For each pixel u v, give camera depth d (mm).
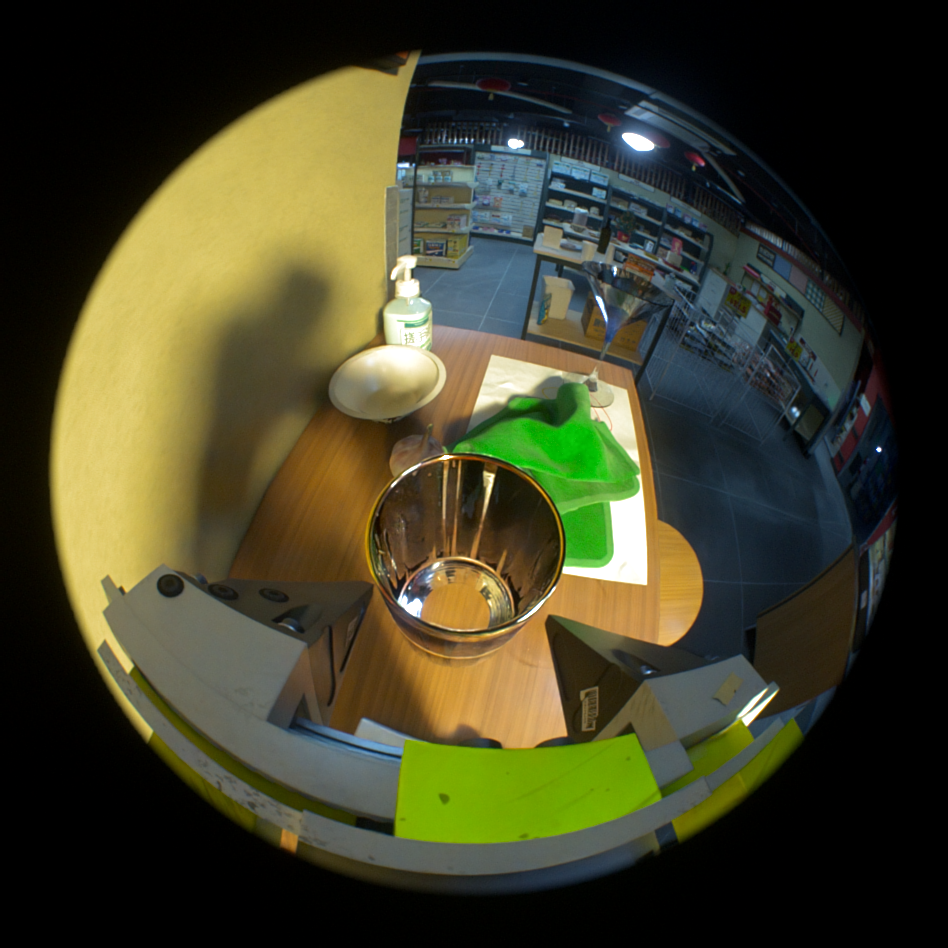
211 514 212
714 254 3240
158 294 85
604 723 54
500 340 481
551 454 314
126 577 91
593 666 71
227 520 236
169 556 153
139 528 117
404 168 2236
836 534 1415
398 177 2193
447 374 418
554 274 3319
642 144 1251
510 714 197
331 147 151
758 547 1346
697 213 2712
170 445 150
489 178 3463
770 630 822
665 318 1507
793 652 544
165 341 115
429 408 378
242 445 246
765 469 1761
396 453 290
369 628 231
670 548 622
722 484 1609
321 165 164
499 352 460
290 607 60
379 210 325
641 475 347
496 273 3092
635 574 274
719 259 3263
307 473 310
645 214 3187
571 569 275
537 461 299
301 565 253
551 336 1866
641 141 1198
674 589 563
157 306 90
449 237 3025
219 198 81
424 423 363
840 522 1523
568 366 458
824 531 1435
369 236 338
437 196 2400
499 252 3699
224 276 148
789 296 1788
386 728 175
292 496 293
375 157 233
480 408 383
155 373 115
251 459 264
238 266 158
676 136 760
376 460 328
